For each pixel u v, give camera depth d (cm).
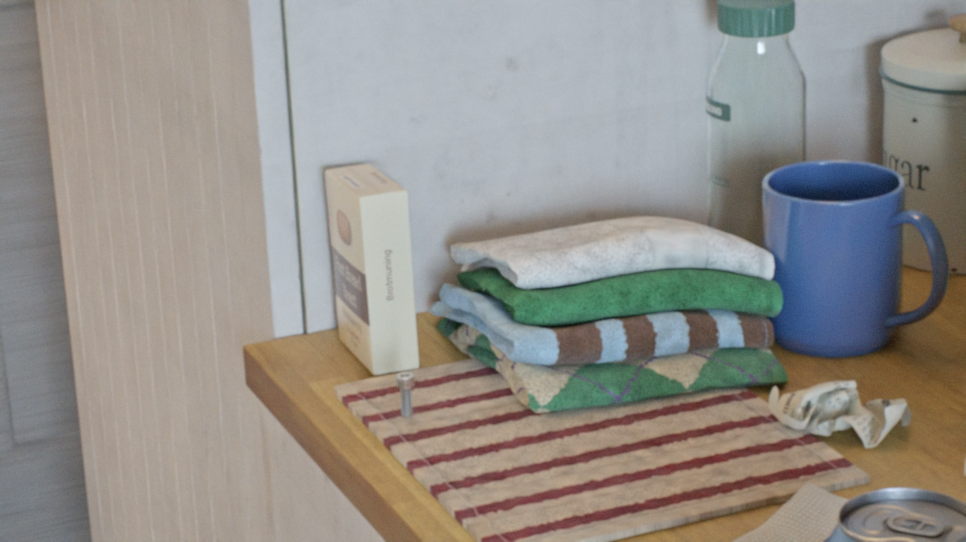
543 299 134.2
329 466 132.5
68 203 197.0
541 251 136.8
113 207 181.7
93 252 191.2
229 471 162.4
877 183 142.3
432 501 123.7
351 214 137.6
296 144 142.9
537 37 147.0
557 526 119.3
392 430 131.2
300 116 142.5
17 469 300.5
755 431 129.2
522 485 123.9
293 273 145.6
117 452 195.6
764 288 137.0
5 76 286.3
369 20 142.4
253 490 157.3
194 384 167.4
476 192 148.5
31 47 286.5
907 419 129.7
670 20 150.2
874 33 156.3
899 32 157.0
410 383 131.8
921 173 150.3
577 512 120.7
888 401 128.7
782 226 138.1
